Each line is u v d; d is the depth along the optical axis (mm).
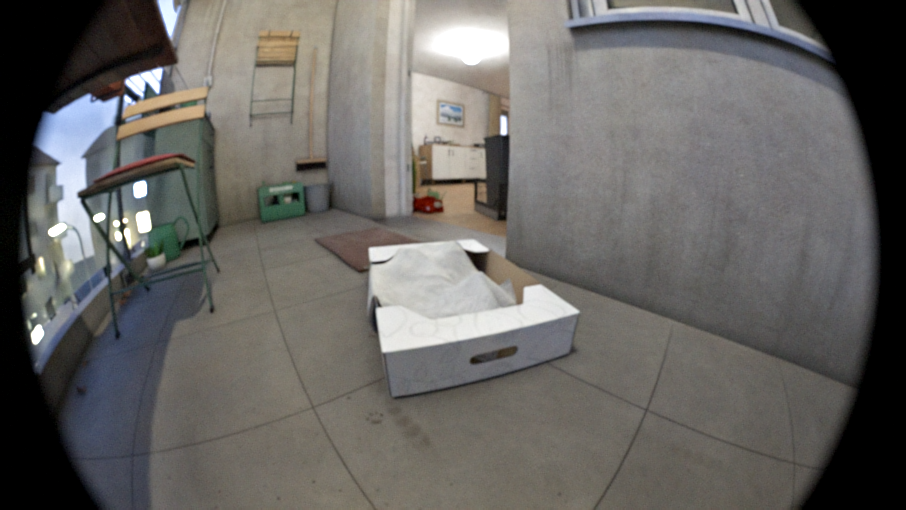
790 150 224
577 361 491
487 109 6187
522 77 797
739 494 103
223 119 1620
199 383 345
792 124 193
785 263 293
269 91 1828
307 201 2227
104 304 398
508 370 474
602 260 747
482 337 429
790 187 251
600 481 238
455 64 4256
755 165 330
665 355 461
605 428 324
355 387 429
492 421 368
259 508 176
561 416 364
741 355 377
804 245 234
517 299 715
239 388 369
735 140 360
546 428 345
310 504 208
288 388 400
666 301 602
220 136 1651
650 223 610
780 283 309
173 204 1061
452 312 566
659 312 622
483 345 435
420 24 2704
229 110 1631
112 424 130
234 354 455
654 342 513
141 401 228
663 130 516
